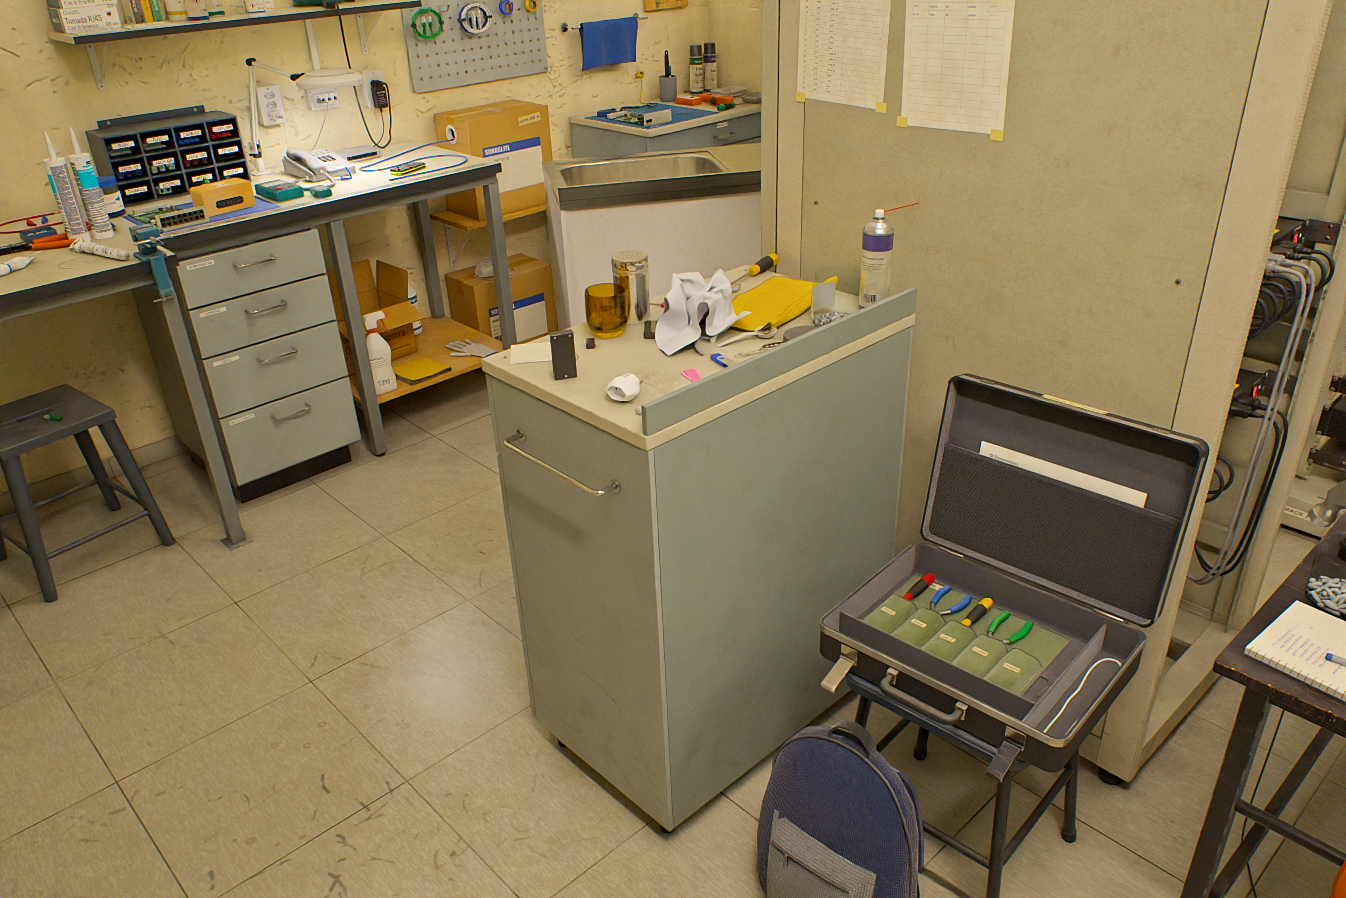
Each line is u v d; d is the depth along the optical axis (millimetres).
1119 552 1729
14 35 2825
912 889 1688
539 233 4280
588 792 2132
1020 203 1766
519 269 4024
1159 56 1519
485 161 3387
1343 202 1880
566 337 1702
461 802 2121
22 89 2879
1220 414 1646
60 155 2996
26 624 2711
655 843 2011
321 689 2443
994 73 1716
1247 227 1516
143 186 3115
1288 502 2838
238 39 3224
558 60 4061
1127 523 1708
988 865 1708
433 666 2502
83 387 3252
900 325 1926
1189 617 2392
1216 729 2224
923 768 2156
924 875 1924
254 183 3233
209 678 2493
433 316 4014
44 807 2150
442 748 2258
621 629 1813
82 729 2352
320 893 1938
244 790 2171
